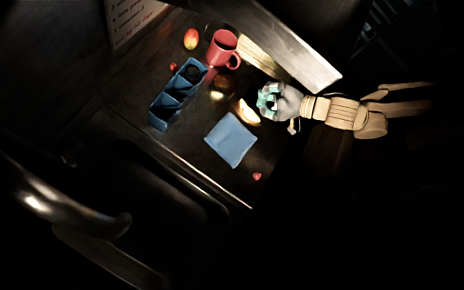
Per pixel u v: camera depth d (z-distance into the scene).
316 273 1.761
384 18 1.965
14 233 0.491
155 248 0.782
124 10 0.424
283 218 1.760
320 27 0.177
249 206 0.714
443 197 0.591
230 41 0.738
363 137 0.598
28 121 0.392
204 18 0.802
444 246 2.452
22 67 0.300
